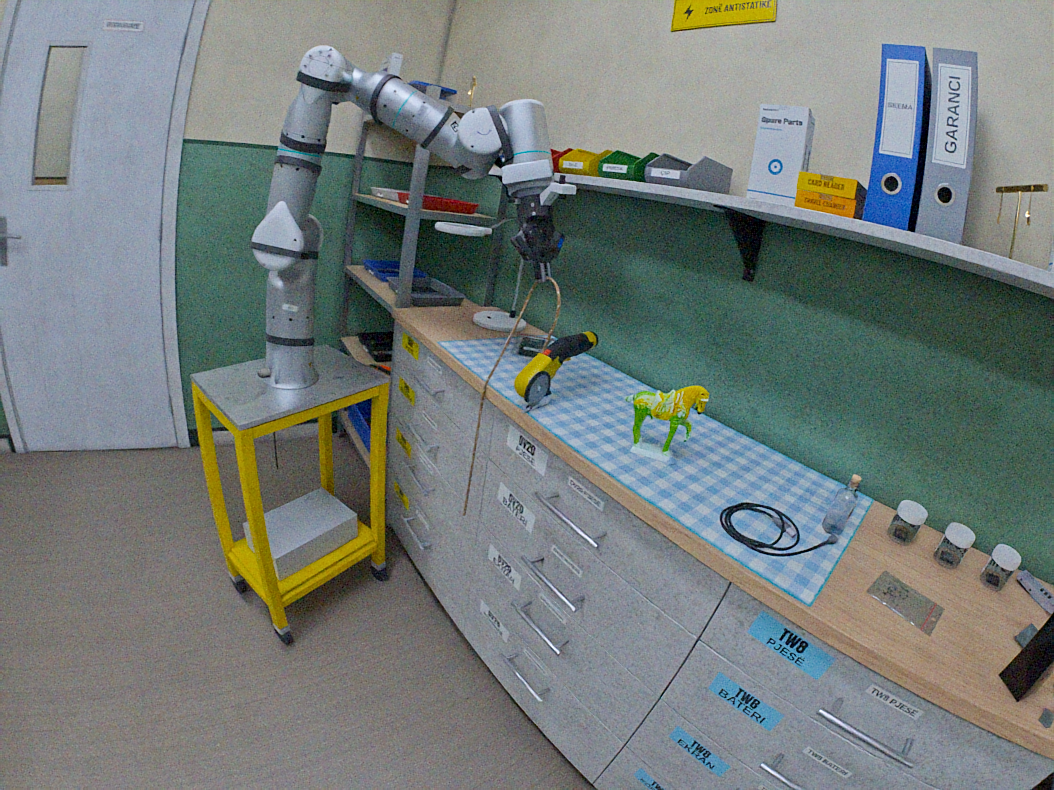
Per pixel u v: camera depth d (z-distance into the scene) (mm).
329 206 1933
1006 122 467
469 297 1807
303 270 1007
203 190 1554
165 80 1307
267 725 716
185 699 673
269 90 1605
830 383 763
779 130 693
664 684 591
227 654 878
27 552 763
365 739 780
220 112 1503
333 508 1283
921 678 280
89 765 320
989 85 480
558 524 812
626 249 1177
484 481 1019
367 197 1763
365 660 1038
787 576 479
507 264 1599
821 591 448
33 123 965
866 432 698
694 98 993
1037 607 314
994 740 178
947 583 424
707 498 656
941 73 422
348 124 1873
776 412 852
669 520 594
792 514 622
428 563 1311
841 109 721
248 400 915
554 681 818
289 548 1062
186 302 1619
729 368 944
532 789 724
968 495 524
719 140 949
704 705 525
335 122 1833
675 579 598
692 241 1019
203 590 1059
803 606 424
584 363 1207
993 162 499
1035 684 180
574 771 788
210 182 1564
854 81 691
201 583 1082
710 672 528
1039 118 414
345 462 2020
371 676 988
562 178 834
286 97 1661
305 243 936
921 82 449
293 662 946
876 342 692
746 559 515
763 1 815
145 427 1580
